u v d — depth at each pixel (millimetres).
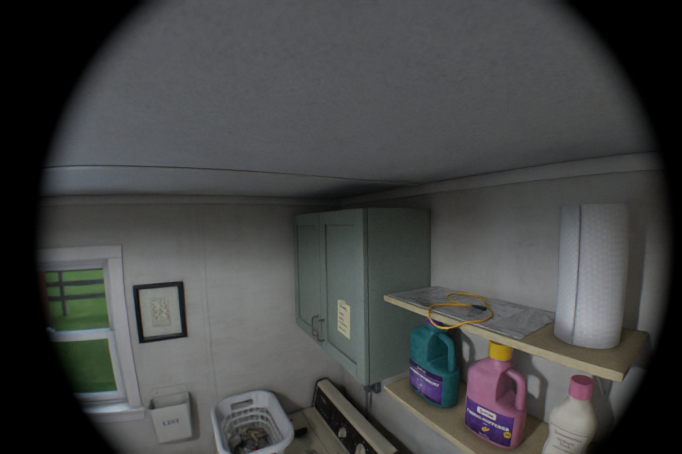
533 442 643
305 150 578
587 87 277
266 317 1541
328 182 1033
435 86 305
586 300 489
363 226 935
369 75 281
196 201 1328
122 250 1178
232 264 1439
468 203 944
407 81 294
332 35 214
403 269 1032
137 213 1205
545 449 558
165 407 1183
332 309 1184
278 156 624
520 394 633
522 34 202
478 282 922
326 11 186
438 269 1073
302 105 354
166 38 197
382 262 980
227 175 841
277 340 1578
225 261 1421
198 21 183
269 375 1560
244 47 223
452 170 825
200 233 1351
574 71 248
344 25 202
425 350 866
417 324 1081
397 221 1007
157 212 1250
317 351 1711
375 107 365
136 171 702
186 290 1329
